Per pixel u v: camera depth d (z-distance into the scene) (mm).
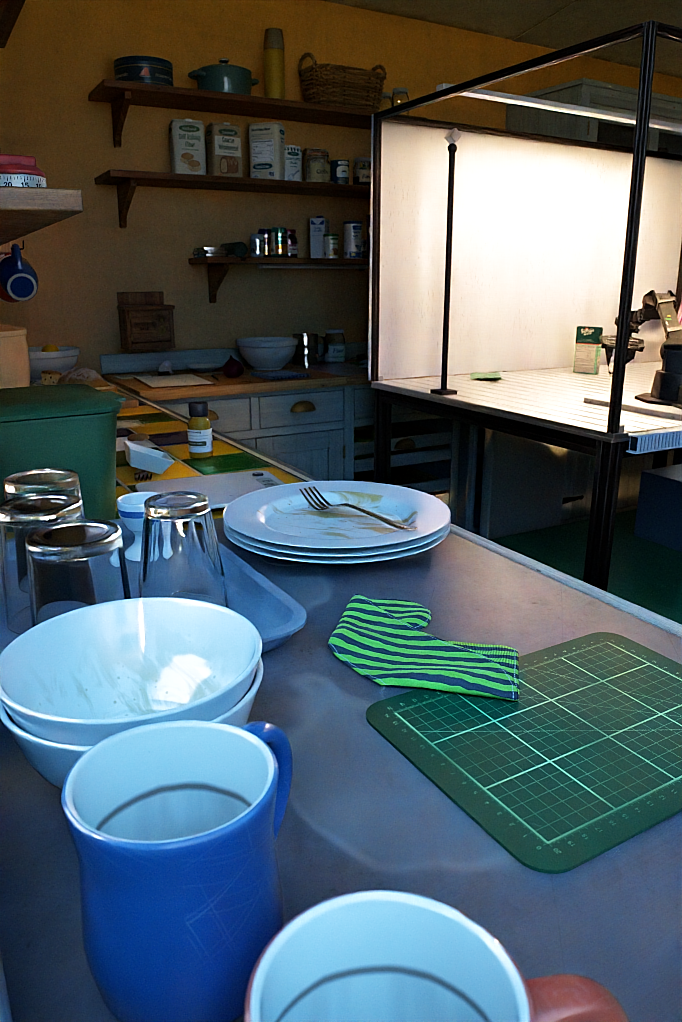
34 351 2665
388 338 2606
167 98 2590
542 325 2914
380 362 2618
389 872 360
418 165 2475
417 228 2536
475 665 536
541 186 2743
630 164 2929
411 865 364
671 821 393
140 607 477
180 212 2867
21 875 356
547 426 1887
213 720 372
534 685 523
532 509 3349
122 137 2693
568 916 333
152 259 2863
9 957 311
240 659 443
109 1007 280
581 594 683
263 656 571
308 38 2928
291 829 389
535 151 2691
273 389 2651
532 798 408
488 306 2770
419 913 224
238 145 2790
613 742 457
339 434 2863
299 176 2958
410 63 3171
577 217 2870
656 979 301
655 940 319
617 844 374
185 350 3005
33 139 2553
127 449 1285
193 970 263
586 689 517
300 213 3108
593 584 1842
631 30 1499
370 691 522
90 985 299
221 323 3066
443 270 2634
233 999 275
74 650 456
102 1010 288
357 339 3401
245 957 274
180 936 259
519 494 3262
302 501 879
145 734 312
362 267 3172
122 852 247
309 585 704
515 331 2867
